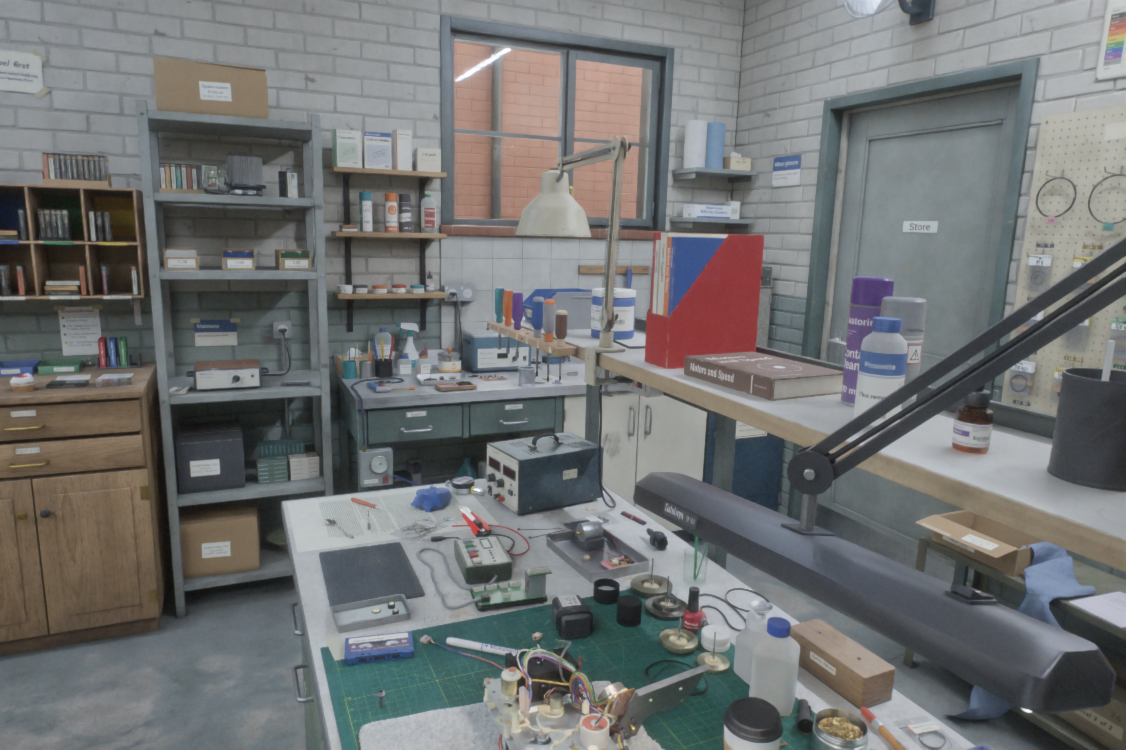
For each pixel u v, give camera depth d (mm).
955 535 2404
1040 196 2482
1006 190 2603
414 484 3156
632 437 3360
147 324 3033
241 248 3119
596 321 1562
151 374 2812
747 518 568
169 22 2872
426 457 3617
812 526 536
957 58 2763
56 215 2672
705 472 3567
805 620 2969
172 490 2769
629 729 940
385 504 1752
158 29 2862
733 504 598
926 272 3051
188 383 2946
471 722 976
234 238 3103
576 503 1793
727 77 3895
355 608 1267
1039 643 369
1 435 2420
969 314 2883
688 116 3844
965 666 388
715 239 1227
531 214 1679
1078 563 2414
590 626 1193
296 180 3024
